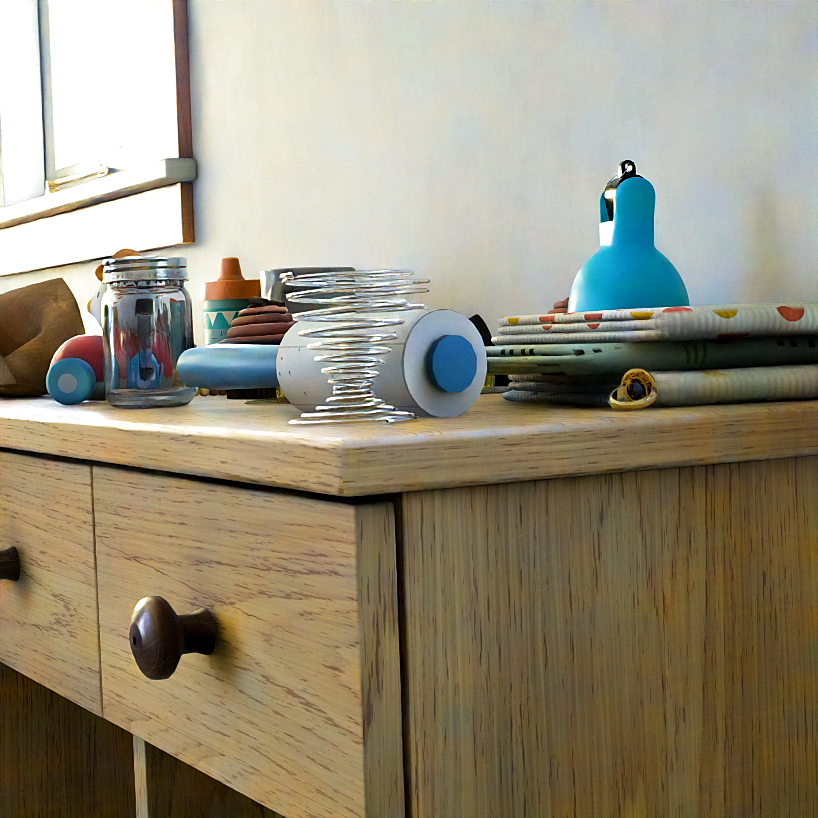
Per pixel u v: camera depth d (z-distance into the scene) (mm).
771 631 717
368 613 617
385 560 620
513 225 1287
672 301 1016
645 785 683
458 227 1358
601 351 745
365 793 618
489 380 1070
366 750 618
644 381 725
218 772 741
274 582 678
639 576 679
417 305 827
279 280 1368
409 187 1424
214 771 745
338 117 1531
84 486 881
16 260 2385
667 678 688
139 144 2163
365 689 617
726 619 703
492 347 813
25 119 2490
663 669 687
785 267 1025
